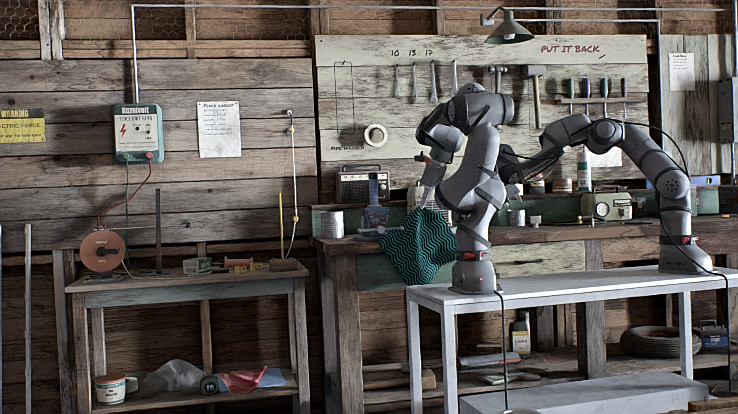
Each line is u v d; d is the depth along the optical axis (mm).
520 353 3403
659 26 3700
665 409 2570
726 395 3353
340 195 3295
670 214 2676
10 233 3102
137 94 3183
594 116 3655
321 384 3503
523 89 3574
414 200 3199
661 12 3744
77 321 2765
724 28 3809
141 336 3328
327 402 3306
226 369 3410
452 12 3604
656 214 3458
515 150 3571
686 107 3763
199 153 3258
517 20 3540
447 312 2260
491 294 2339
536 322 3514
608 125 2689
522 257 2954
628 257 3064
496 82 3501
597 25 3767
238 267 2945
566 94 3621
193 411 3381
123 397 2891
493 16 3499
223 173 3282
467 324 3651
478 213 2444
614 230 3005
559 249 2987
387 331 3566
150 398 2918
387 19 3539
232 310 3409
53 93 3127
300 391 2947
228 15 3380
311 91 3357
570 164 3633
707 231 3140
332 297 3301
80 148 3154
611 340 3819
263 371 3221
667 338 3283
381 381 3115
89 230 3168
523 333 3400
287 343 3465
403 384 2992
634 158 2733
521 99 3572
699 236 3132
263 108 3313
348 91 3393
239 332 3420
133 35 3174
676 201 2717
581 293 2393
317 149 3389
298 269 2992
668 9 3710
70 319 3176
